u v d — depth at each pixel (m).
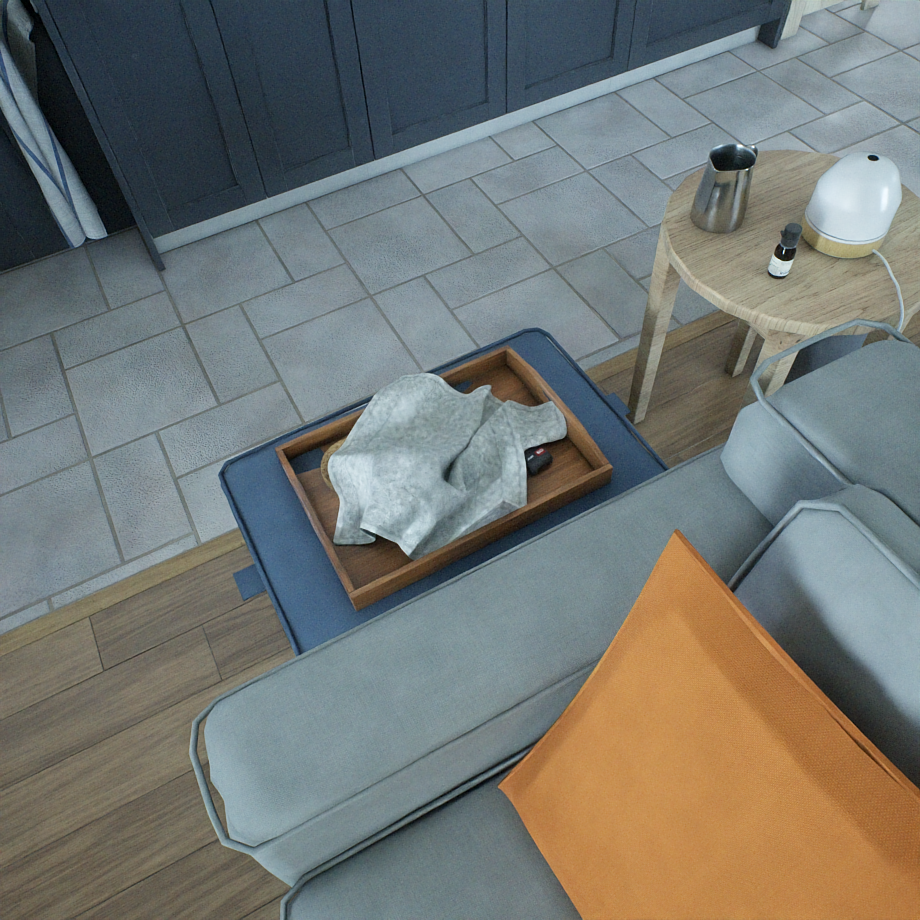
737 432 0.886
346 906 0.832
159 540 1.616
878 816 0.548
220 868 1.254
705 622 0.645
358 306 1.989
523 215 2.164
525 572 0.865
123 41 1.675
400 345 1.902
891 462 0.743
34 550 1.618
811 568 0.659
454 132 2.235
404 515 1.041
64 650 1.486
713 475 0.929
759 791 0.592
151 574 1.571
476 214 2.178
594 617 0.830
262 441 1.755
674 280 1.388
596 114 2.431
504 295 1.984
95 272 2.123
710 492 0.915
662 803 0.654
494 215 2.171
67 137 1.975
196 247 2.159
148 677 1.446
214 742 0.786
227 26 1.744
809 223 1.205
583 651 0.815
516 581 0.858
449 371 1.271
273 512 1.172
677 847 0.643
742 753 0.603
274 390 1.839
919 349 0.830
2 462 1.757
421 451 1.082
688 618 0.651
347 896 0.838
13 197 2.017
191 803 1.313
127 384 1.875
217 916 1.215
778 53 2.580
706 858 0.624
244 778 0.760
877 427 0.769
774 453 0.829
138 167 1.877
